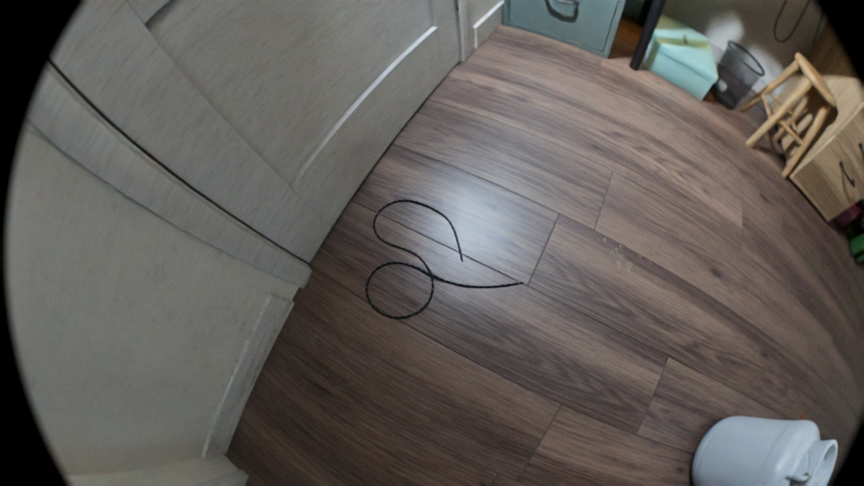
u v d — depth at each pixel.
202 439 0.465
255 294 0.541
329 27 0.409
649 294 0.597
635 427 0.507
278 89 0.397
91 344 0.189
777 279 0.547
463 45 0.811
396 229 0.700
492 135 0.763
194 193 0.328
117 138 0.173
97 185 0.169
